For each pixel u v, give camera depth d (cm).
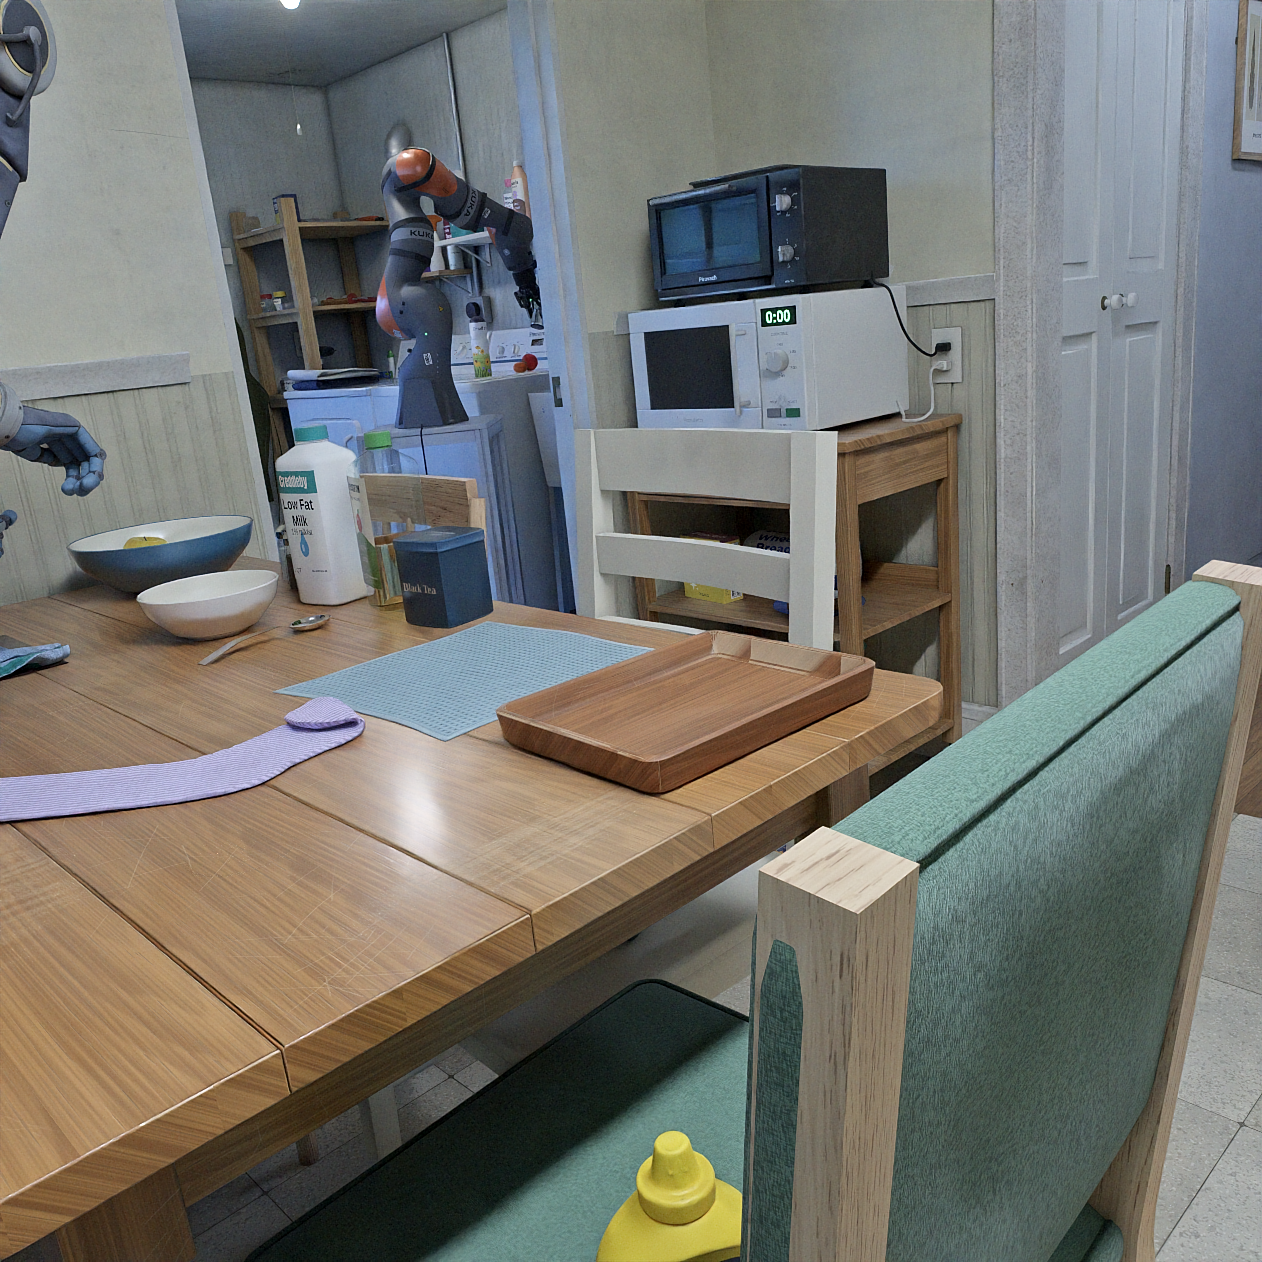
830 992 32.2
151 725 106.9
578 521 146.7
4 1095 53.6
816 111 247.4
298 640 133.2
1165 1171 138.6
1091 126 249.0
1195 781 55.7
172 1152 51.8
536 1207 78.7
